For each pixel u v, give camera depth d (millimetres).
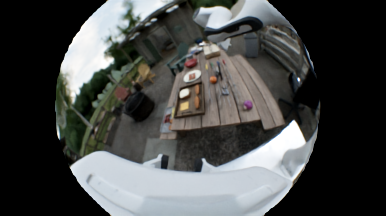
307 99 329
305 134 443
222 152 1083
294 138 257
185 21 3895
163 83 3166
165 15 3532
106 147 2662
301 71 568
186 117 784
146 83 4187
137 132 2187
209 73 1020
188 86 1003
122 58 37645
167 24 4069
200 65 1239
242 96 644
